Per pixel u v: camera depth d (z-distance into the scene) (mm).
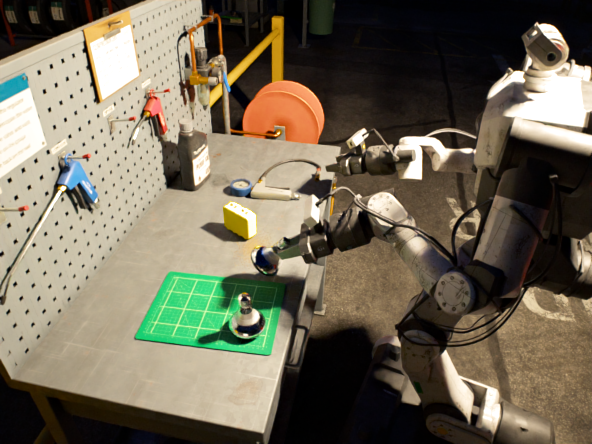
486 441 1396
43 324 986
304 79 5008
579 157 725
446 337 1315
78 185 1018
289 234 1325
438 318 1292
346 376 1946
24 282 913
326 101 4496
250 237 1289
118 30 1094
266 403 885
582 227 944
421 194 3147
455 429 1425
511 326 2194
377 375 1729
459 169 1337
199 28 1597
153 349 982
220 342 998
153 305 1081
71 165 980
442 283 832
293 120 1918
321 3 5596
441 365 1427
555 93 908
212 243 1282
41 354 960
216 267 1201
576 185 750
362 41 6380
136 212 1333
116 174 1200
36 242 933
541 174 748
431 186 3237
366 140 3810
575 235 974
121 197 1240
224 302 1096
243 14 6411
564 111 837
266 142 1802
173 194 1481
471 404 1503
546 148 742
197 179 1479
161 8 1314
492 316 2245
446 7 8595
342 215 1031
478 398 1568
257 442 903
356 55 5812
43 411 1001
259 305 1091
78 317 1048
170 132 1484
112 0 6264
